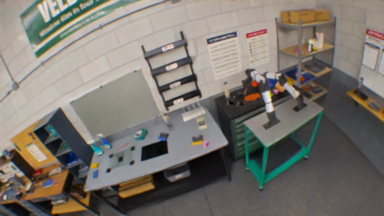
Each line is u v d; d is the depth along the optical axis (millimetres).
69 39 1284
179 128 1932
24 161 1733
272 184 1817
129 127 2029
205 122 1891
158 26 1509
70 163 1729
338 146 1800
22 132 1535
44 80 1382
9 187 1601
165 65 1654
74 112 1709
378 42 897
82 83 1571
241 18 1663
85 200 1971
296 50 1795
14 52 1051
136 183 2044
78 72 1495
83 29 1289
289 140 1938
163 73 1794
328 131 2095
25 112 1449
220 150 2582
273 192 1722
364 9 914
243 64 1994
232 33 1735
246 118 1784
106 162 1749
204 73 1926
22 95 1333
